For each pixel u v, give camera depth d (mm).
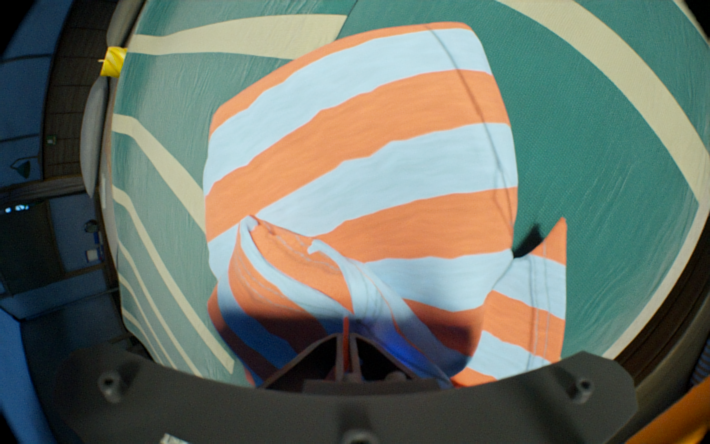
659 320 133
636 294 62
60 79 337
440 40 71
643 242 58
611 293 70
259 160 98
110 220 574
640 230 59
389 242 100
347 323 101
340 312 105
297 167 99
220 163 98
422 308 103
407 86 74
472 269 80
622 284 66
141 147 268
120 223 366
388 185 91
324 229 109
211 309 112
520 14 65
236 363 217
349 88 80
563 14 53
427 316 102
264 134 93
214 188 104
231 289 93
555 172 77
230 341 116
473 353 84
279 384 63
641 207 57
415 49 72
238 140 94
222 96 154
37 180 468
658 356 104
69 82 408
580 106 65
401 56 73
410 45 72
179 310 267
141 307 438
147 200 269
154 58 232
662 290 53
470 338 84
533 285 82
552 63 66
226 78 150
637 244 60
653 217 53
